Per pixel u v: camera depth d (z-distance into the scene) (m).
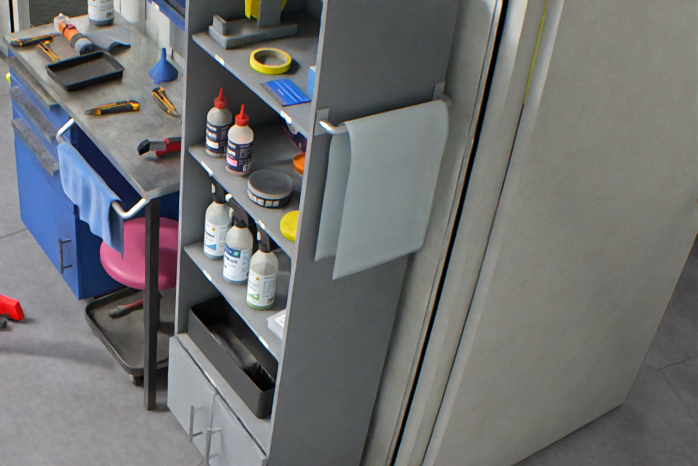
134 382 3.491
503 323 2.599
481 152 2.181
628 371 3.292
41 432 3.381
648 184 2.499
